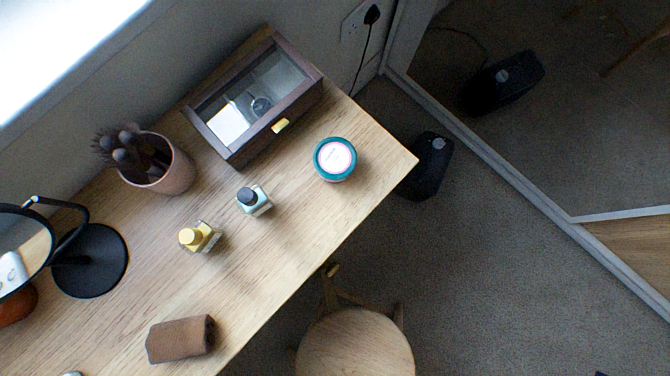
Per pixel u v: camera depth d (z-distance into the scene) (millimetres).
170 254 560
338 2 789
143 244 563
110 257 549
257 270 557
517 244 1319
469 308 1278
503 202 1346
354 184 582
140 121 572
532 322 1271
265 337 1257
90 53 383
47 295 549
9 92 372
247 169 585
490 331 1265
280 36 545
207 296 550
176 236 565
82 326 541
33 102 374
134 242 563
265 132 541
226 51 610
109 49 396
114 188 578
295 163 587
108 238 555
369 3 900
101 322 542
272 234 567
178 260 559
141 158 498
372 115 1404
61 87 385
